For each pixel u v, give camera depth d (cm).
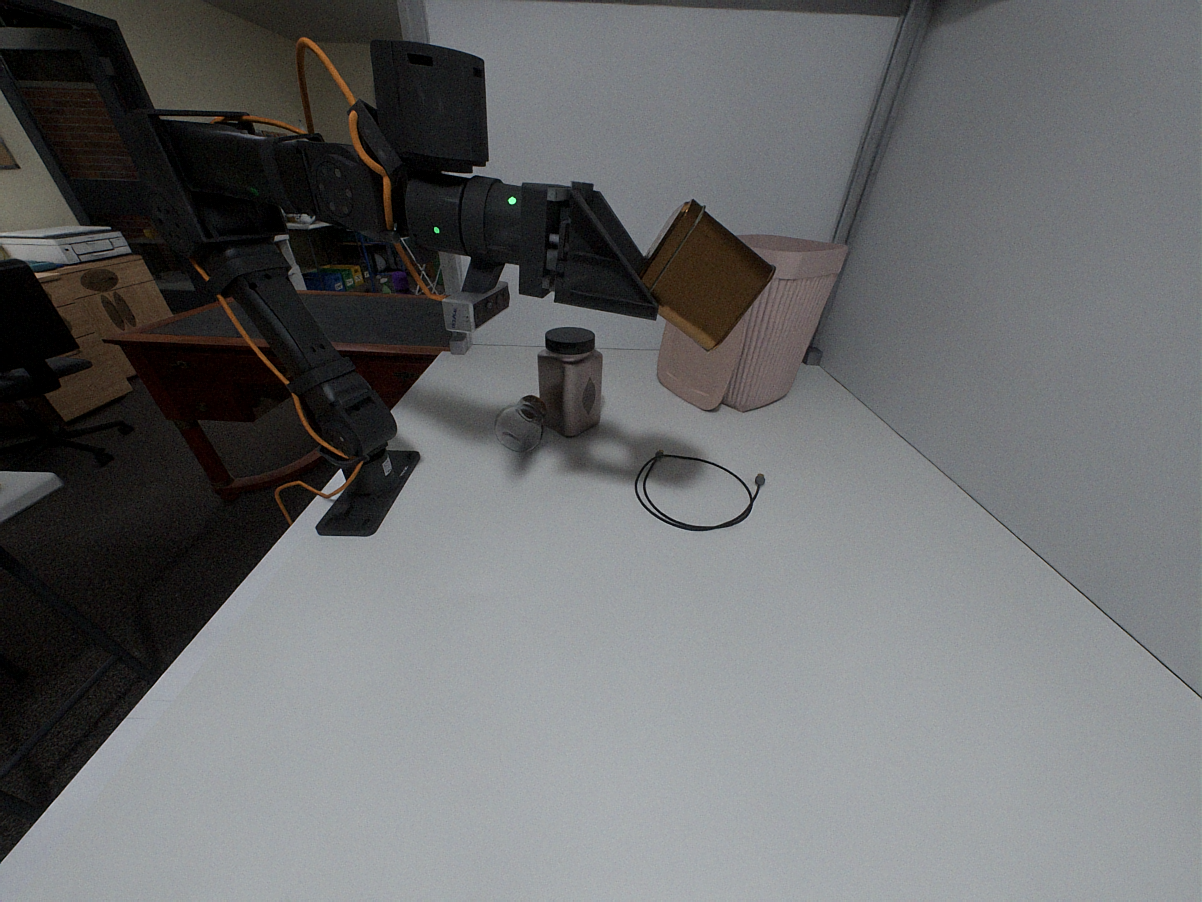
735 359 76.2
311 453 203.6
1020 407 57.4
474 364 102.0
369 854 28.9
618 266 29.6
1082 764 34.7
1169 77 43.0
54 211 274.2
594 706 37.4
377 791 31.8
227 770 32.6
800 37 78.8
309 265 525.4
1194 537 40.4
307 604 45.2
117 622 136.6
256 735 34.7
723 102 84.3
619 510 59.4
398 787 32.1
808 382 99.1
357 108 28.1
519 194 30.6
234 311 170.0
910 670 41.1
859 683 39.9
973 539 56.6
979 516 60.6
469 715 36.5
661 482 65.1
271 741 34.4
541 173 91.3
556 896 27.5
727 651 42.2
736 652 42.1
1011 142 59.5
